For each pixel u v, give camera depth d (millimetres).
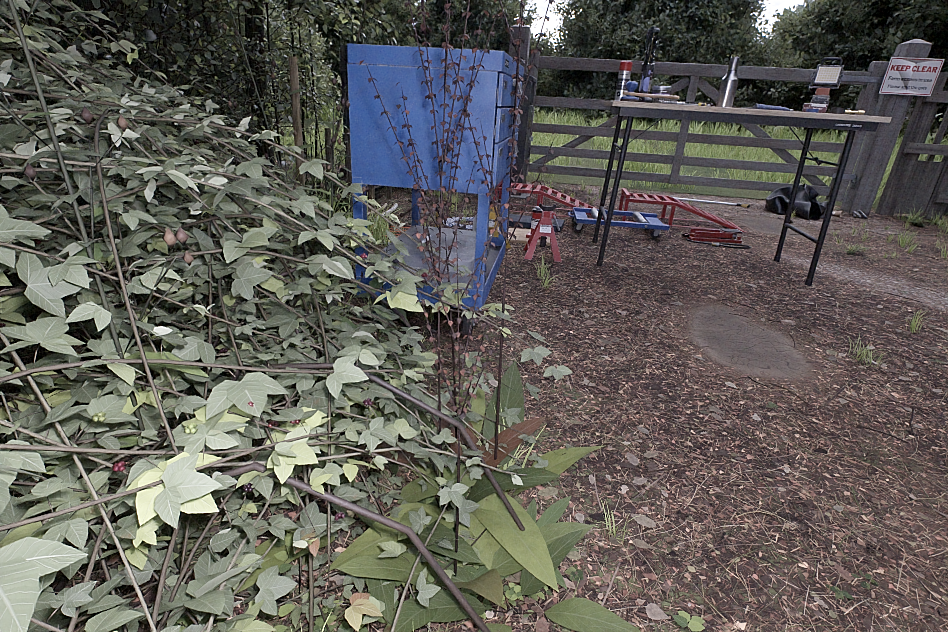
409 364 1111
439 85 1448
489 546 911
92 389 668
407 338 970
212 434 443
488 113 1455
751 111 2282
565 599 879
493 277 1955
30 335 460
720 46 16666
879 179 4556
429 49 1416
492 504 966
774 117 2280
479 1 18815
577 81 18879
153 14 2683
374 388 842
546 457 1012
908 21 14934
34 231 531
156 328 487
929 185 4570
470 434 1082
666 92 2605
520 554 849
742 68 4448
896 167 4545
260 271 806
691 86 4570
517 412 1072
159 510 366
